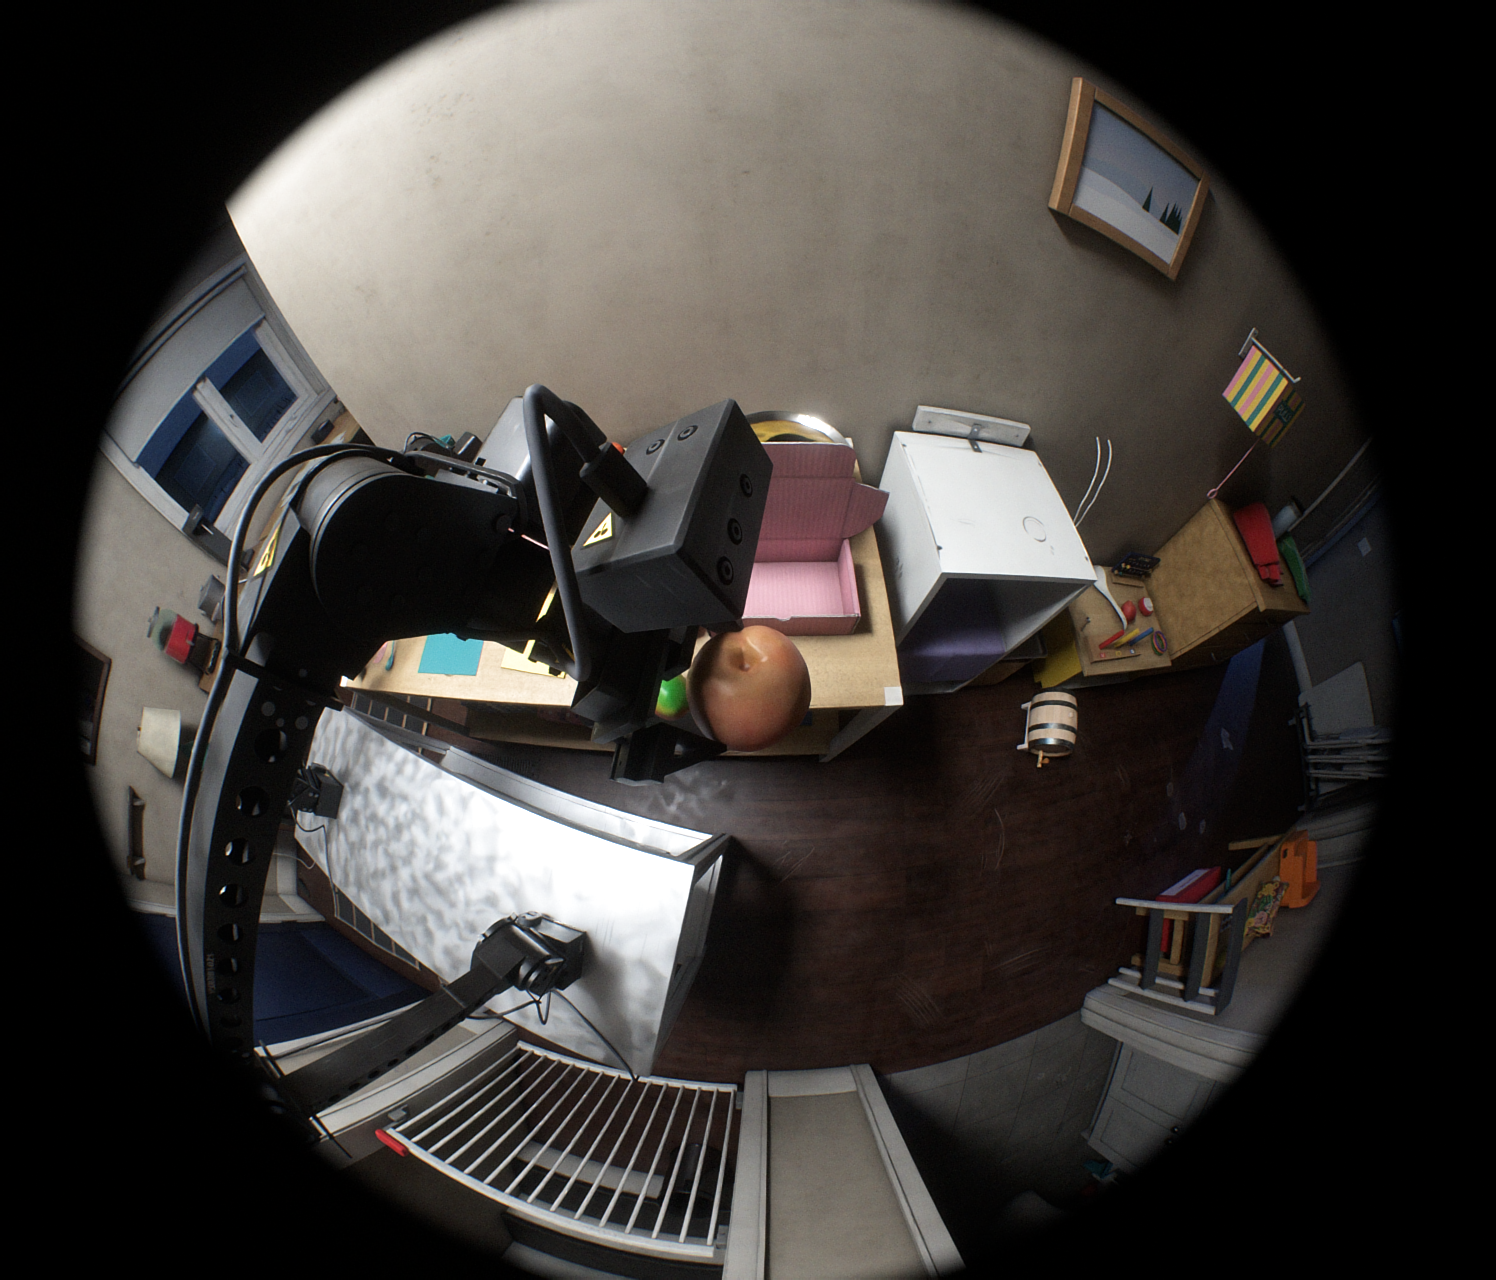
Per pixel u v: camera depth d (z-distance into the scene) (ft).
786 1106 1.927
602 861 1.717
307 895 3.063
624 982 1.437
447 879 1.643
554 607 0.582
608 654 0.595
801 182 1.055
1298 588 1.472
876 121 0.672
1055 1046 2.016
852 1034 2.675
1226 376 0.999
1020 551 2.005
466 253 1.168
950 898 3.246
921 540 2.229
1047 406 2.044
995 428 2.293
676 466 0.340
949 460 2.335
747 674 0.728
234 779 0.171
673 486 0.322
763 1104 1.941
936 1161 1.429
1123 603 3.436
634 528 0.318
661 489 0.330
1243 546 1.848
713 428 0.347
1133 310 1.090
